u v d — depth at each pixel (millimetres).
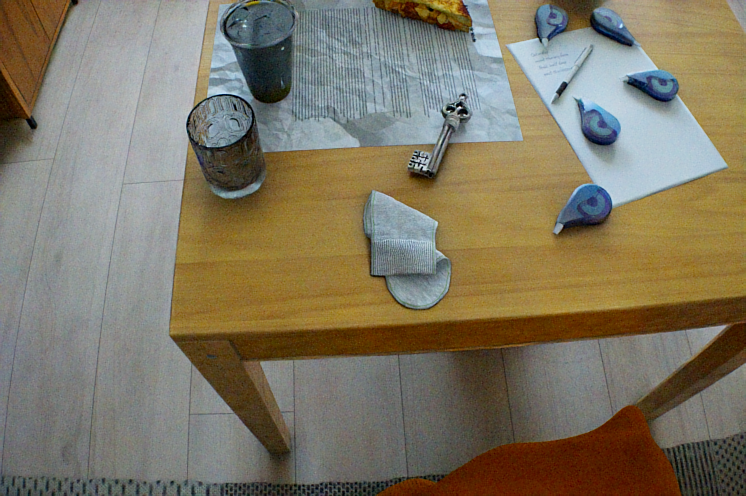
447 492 842
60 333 1450
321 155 778
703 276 691
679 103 823
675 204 741
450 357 1423
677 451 1291
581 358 1416
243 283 693
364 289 688
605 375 1394
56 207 1632
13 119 1798
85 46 1948
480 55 862
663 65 861
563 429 1335
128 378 1397
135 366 1412
